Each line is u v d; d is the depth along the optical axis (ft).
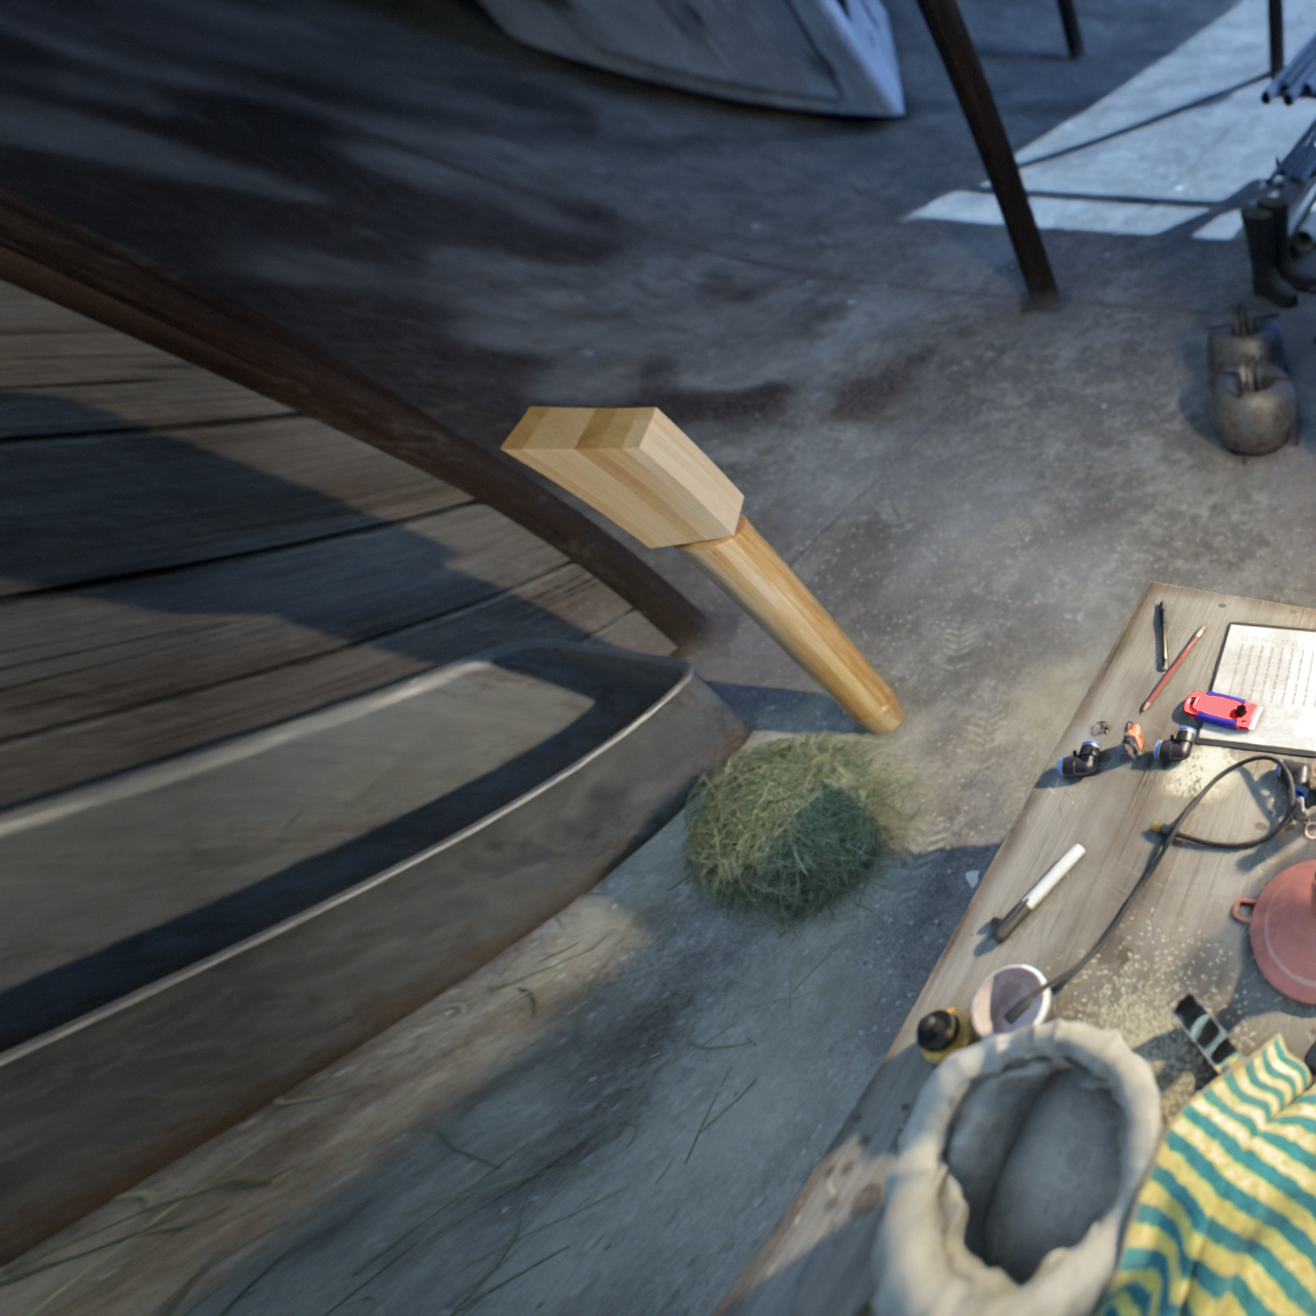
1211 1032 2.155
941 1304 1.721
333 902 4.746
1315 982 2.464
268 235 11.467
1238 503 8.329
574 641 6.366
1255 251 10.982
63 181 11.490
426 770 5.777
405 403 5.688
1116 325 11.156
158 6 14.695
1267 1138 1.980
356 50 15.289
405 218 12.280
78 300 5.210
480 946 5.347
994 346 10.881
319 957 4.877
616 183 14.139
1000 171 10.231
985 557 7.883
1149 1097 1.989
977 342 10.983
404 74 15.132
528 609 6.138
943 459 9.073
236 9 15.204
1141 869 2.821
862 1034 4.890
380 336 10.397
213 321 5.337
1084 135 17.265
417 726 5.729
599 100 16.158
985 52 21.375
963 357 10.705
